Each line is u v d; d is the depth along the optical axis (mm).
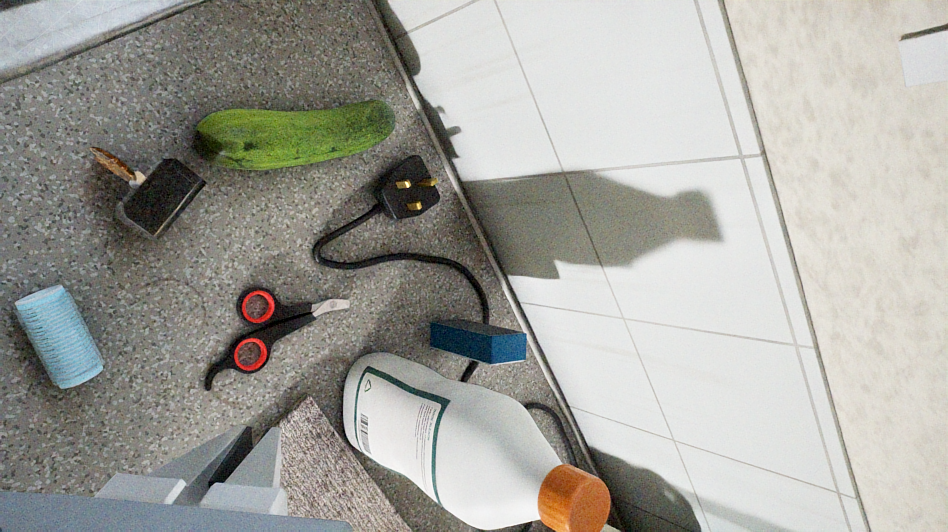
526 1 437
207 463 198
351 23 541
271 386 511
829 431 462
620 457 706
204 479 195
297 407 515
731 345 484
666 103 403
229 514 160
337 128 494
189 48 464
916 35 295
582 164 487
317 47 524
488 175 582
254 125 450
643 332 551
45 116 411
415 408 454
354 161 548
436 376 490
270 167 473
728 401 523
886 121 323
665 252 477
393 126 534
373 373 515
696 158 410
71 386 403
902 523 473
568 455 727
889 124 323
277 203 508
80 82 422
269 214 504
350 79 543
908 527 472
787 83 349
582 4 406
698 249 453
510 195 575
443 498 421
